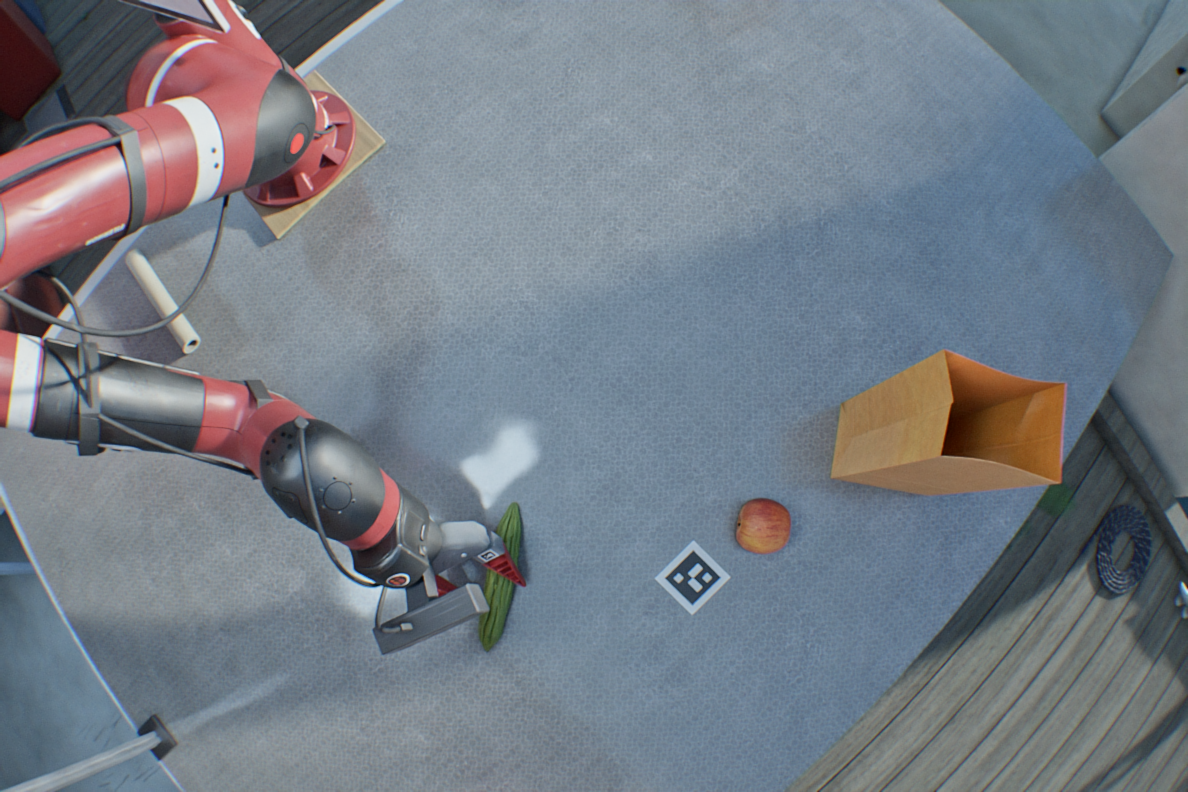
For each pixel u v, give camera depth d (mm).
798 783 1464
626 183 961
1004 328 927
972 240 952
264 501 874
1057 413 595
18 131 1834
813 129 983
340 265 938
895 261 943
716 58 1005
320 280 934
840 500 880
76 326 396
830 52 1013
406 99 990
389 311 925
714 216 953
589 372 910
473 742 817
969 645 1526
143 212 456
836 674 835
